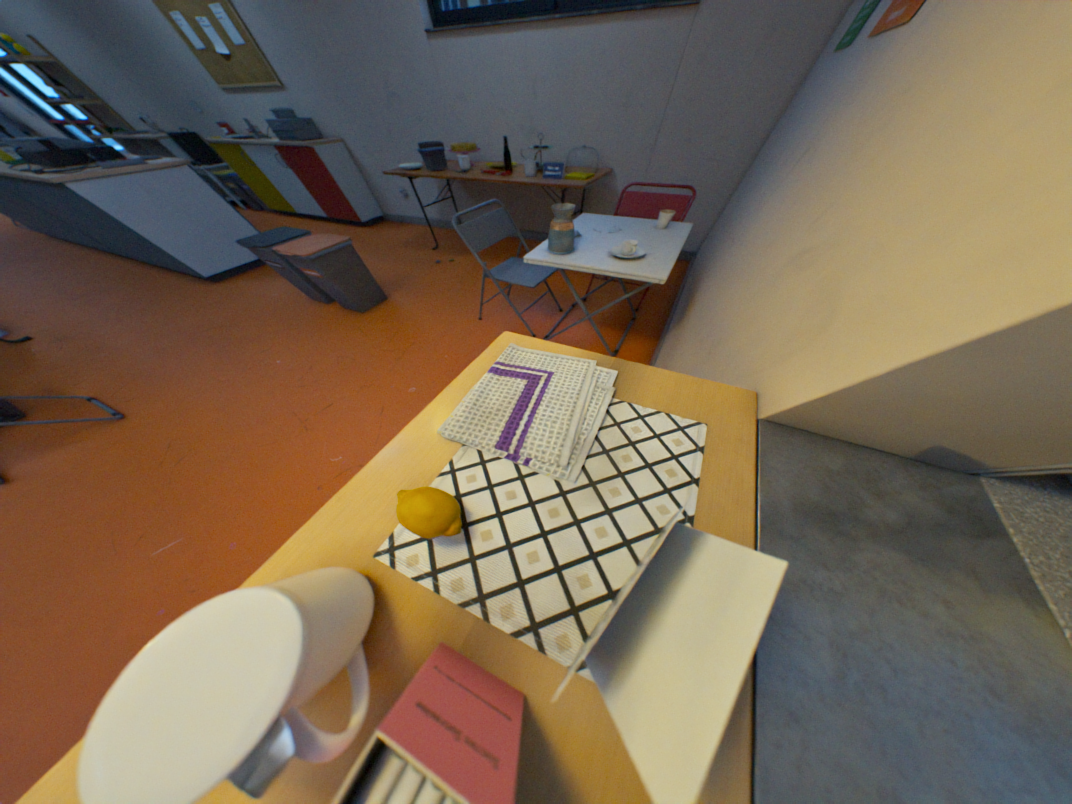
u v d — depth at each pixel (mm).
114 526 1006
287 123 2375
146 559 931
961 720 169
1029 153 185
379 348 1675
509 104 1904
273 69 2282
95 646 785
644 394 352
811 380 275
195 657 134
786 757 161
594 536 240
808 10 1211
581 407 324
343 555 236
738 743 165
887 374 208
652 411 331
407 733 125
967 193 214
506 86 1824
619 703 146
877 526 243
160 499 1070
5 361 1668
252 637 139
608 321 1816
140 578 894
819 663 187
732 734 167
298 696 137
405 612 210
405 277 2312
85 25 2556
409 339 1730
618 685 154
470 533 244
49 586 885
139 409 1385
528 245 2728
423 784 126
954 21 351
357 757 164
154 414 1361
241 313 1982
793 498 261
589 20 1457
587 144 1943
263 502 1054
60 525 1012
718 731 113
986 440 229
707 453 294
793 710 173
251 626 142
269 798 155
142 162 1778
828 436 307
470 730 140
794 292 397
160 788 109
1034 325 148
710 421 322
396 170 2087
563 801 153
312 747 127
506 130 2051
